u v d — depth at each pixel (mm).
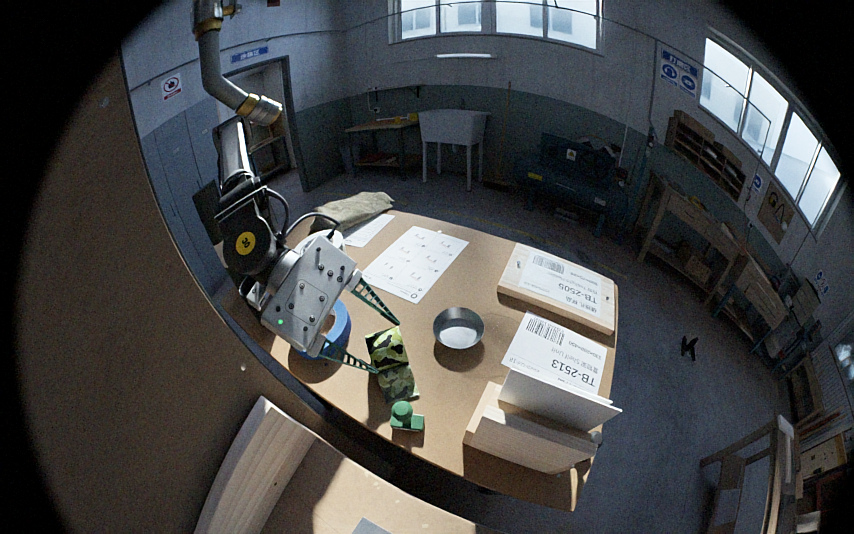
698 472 718
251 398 219
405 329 442
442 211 2108
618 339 1344
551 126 1734
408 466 994
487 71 1467
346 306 473
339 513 249
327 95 1864
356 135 2702
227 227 172
